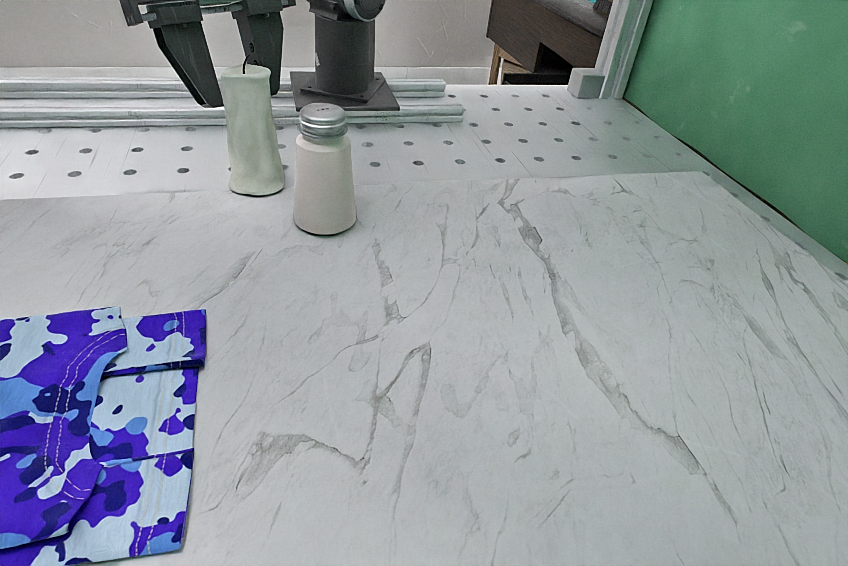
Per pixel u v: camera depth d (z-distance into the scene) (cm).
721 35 68.3
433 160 64.8
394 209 55.0
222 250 47.3
